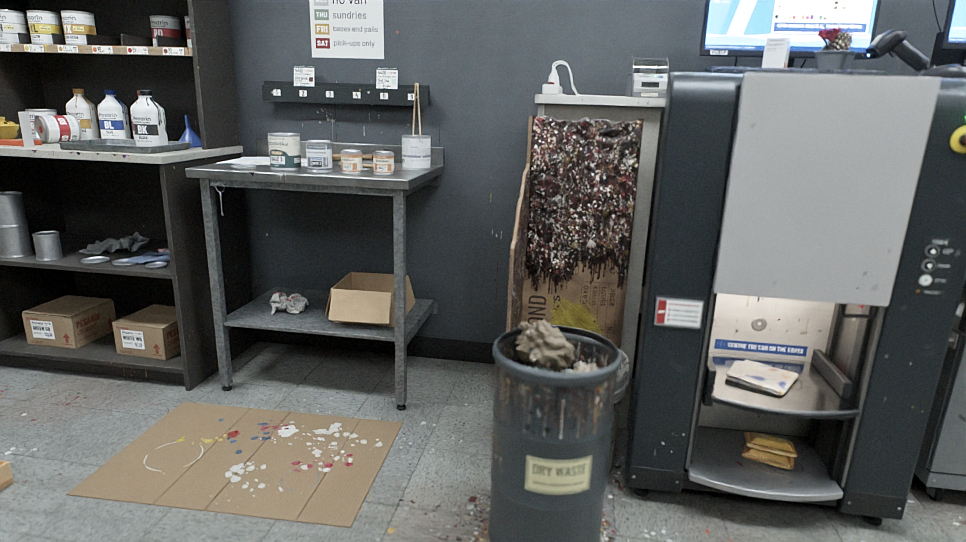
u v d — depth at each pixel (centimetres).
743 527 168.9
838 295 150.7
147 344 239.8
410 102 236.4
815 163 143.1
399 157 245.8
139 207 271.7
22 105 254.4
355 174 207.3
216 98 237.7
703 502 179.0
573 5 223.1
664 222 155.0
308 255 268.0
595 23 223.5
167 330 239.0
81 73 258.5
